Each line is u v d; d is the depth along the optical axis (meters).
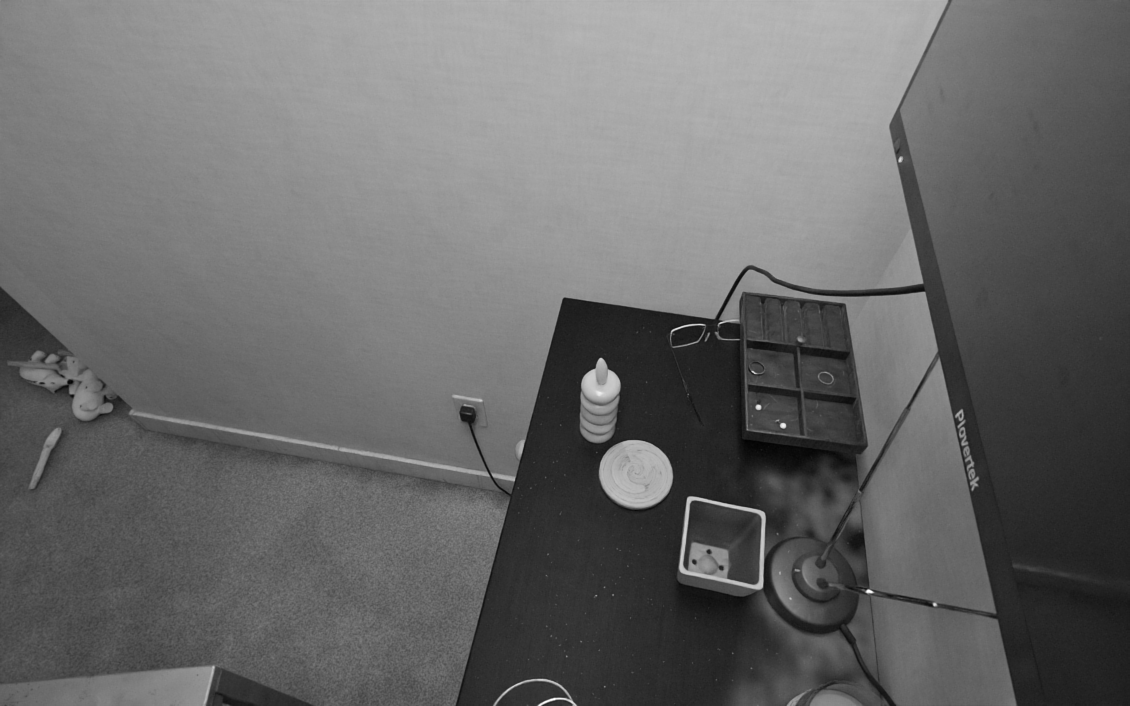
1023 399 0.244
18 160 0.985
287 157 0.882
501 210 0.892
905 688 0.632
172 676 0.667
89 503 1.644
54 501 1.645
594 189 0.833
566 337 0.930
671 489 0.785
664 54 0.672
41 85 0.855
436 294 1.073
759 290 0.930
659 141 0.758
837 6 0.605
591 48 0.680
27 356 1.927
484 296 1.054
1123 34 0.220
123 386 1.601
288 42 0.738
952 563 0.582
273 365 1.374
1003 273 0.271
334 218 0.965
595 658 0.664
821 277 0.888
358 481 1.702
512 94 0.741
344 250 1.022
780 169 0.760
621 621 0.687
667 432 0.835
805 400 0.774
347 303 1.139
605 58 0.686
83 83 0.840
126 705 0.649
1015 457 0.243
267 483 1.691
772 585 0.695
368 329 1.195
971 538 0.557
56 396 1.842
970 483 0.272
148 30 0.758
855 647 0.668
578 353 0.912
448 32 0.694
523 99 0.744
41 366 1.793
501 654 0.664
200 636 1.455
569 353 0.912
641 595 0.705
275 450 1.733
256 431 1.685
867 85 0.660
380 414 1.475
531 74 0.717
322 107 0.804
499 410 1.359
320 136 0.842
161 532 1.602
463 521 1.640
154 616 1.479
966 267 0.304
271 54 0.755
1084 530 0.202
